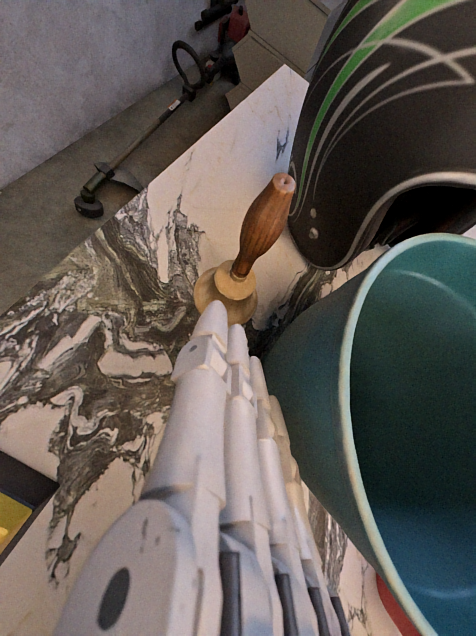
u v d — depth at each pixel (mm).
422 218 276
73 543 164
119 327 210
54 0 712
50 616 152
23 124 828
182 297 233
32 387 181
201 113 1274
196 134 1224
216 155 295
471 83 106
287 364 118
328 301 108
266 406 87
